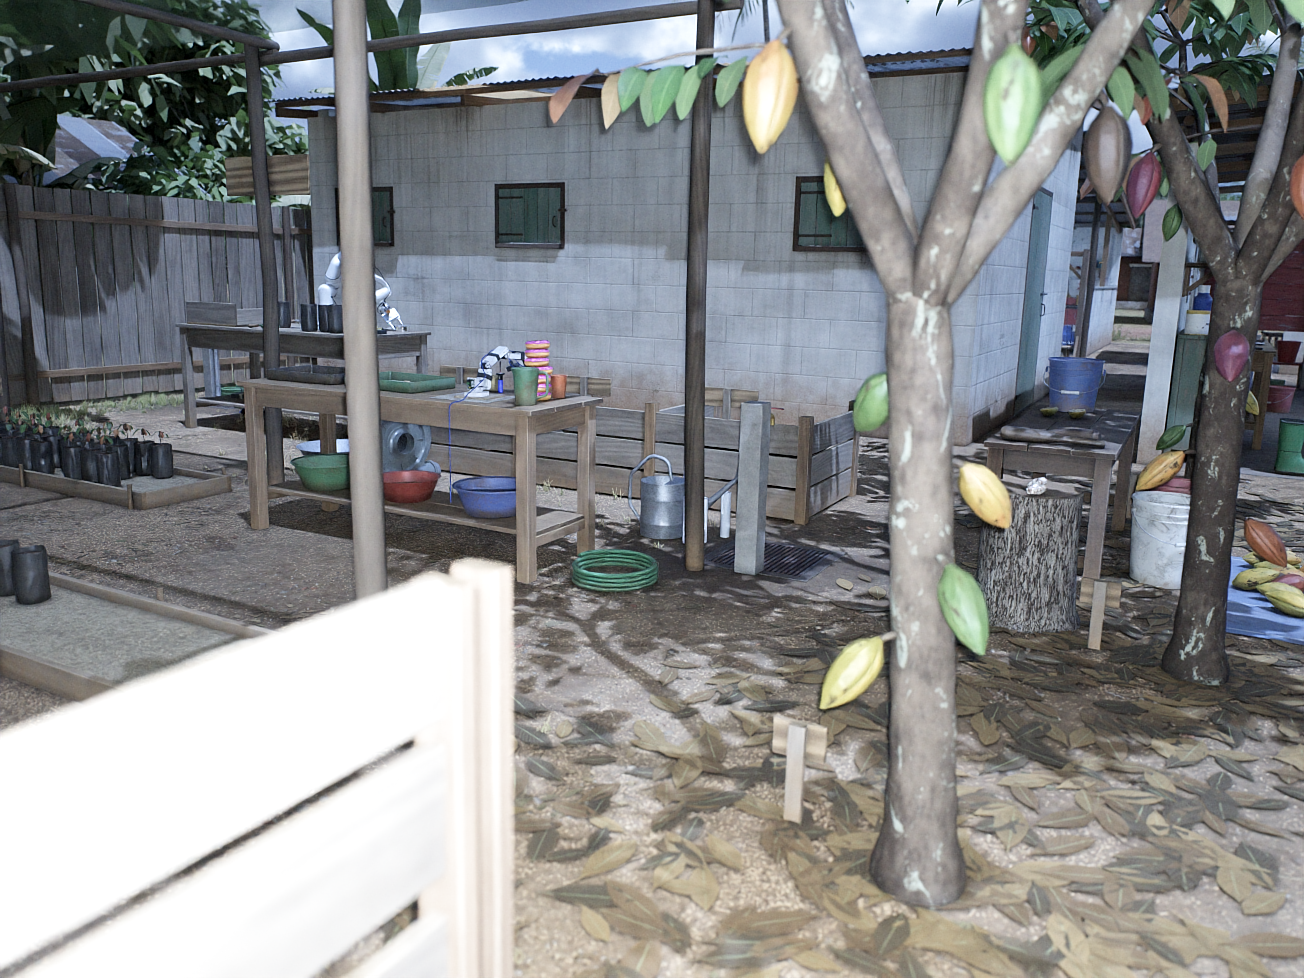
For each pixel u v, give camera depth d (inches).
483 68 721.20
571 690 123.31
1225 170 406.13
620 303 358.73
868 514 218.28
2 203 322.67
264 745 33.70
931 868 82.27
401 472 192.20
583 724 113.69
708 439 216.04
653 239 348.49
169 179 543.57
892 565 81.69
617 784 100.57
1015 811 97.13
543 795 98.55
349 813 37.65
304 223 429.27
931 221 72.63
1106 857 90.19
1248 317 119.54
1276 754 110.81
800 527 205.65
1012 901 83.06
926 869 82.27
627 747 108.90
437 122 384.06
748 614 152.35
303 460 198.72
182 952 31.74
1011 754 108.85
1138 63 87.80
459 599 40.75
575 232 362.88
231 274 400.48
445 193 387.60
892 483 80.51
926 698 81.24
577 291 366.44
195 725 31.20
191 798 31.38
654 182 344.85
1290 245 116.96
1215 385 123.34
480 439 245.57
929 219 72.73
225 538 187.44
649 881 85.06
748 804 97.42
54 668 117.84
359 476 101.51
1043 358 434.22
